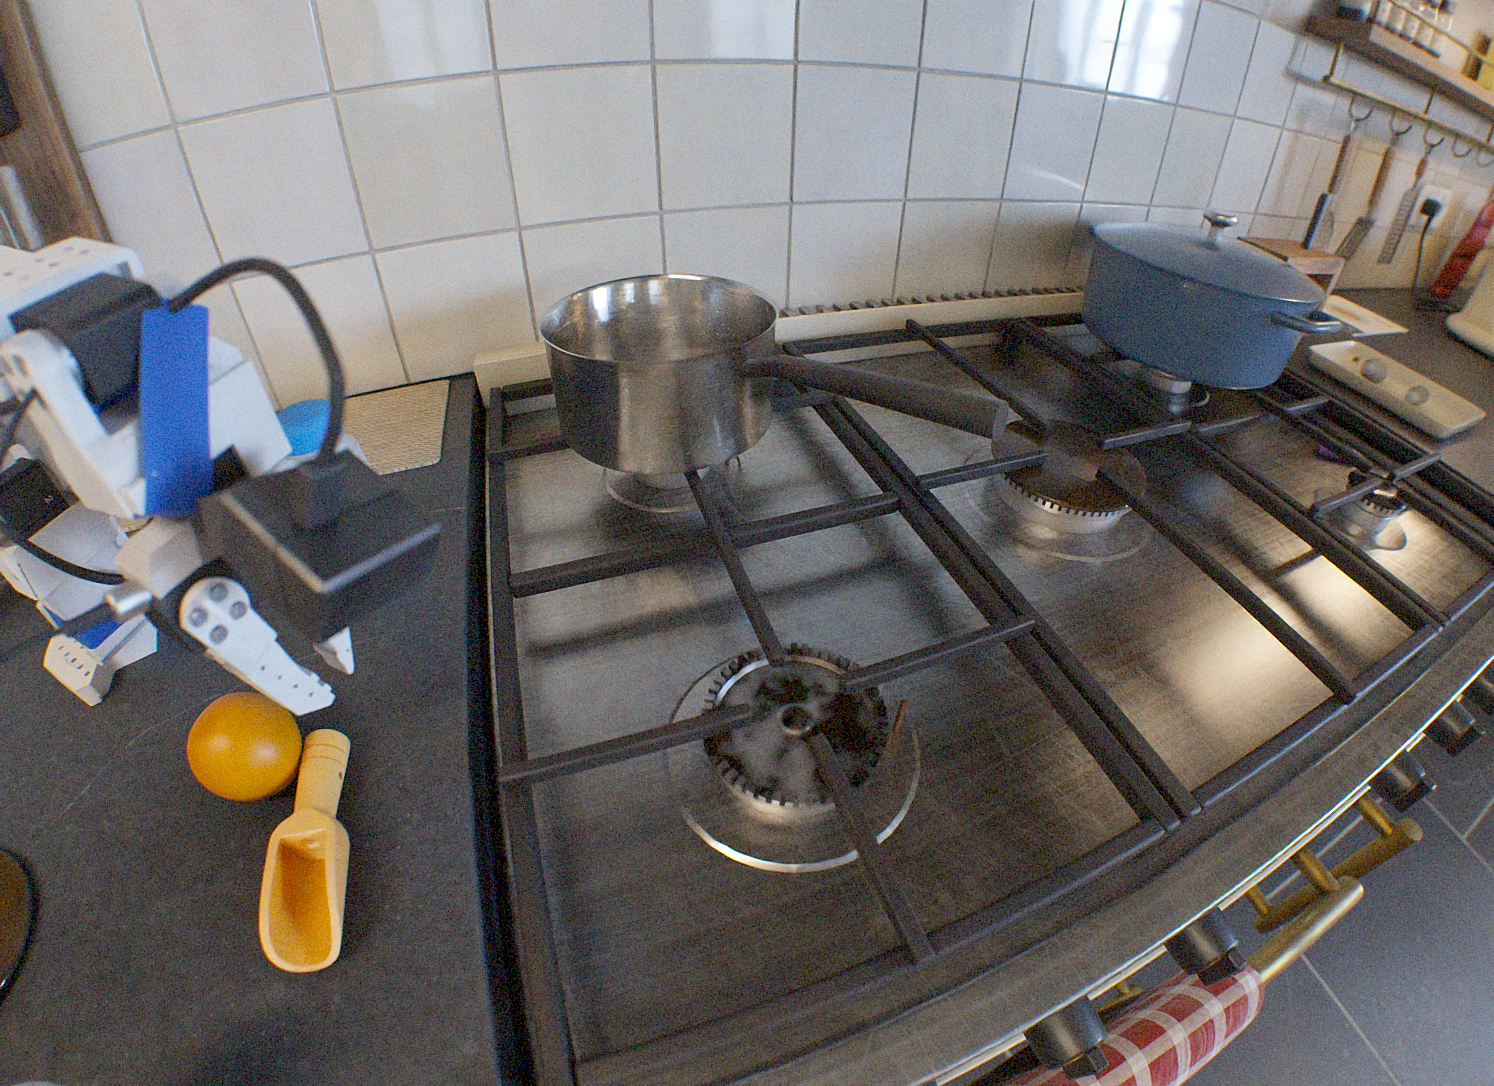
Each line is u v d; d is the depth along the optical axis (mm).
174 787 241
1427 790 322
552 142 477
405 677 305
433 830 243
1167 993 348
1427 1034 723
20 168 309
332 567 135
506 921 249
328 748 248
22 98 286
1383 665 310
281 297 464
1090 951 229
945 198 632
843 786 257
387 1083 166
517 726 286
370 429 490
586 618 392
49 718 258
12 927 170
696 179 538
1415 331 849
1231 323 517
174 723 268
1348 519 483
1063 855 275
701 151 524
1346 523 479
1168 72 614
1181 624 392
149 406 139
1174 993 342
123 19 301
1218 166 724
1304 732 279
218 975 183
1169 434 512
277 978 187
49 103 298
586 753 266
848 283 657
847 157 571
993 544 455
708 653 373
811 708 316
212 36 335
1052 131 620
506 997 212
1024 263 719
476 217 492
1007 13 524
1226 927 273
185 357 149
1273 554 449
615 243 549
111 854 210
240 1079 157
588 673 359
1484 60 657
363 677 303
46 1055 143
